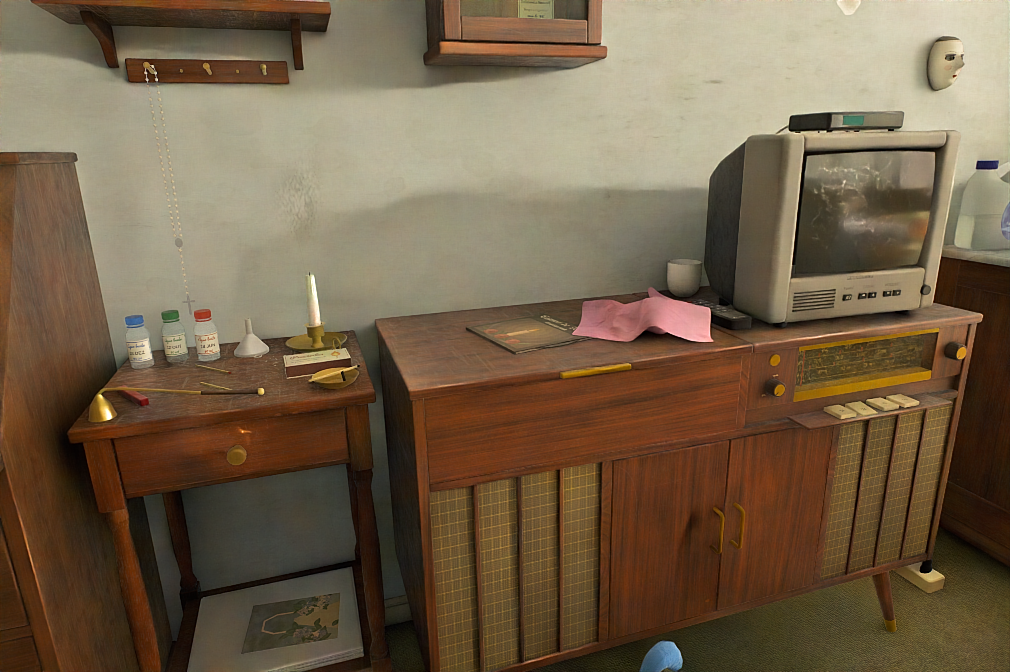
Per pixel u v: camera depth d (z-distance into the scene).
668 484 1.110
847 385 1.187
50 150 1.076
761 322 1.212
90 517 0.981
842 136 1.083
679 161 1.445
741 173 1.188
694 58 1.391
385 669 1.116
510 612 1.085
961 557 1.715
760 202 1.134
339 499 1.404
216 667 1.102
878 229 1.149
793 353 1.126
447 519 0.999
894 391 1.241
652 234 1.472
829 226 1.122
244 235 1.204
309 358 1.055
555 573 1.093
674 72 1.385
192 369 1.082
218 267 1.205
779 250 1.110
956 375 1.280
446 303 1.362
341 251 1.267
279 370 1.067
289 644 1.149
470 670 1.091
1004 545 1.636
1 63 1.026
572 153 1.362
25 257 0.855
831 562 1.305
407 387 0.927
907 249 1.184
